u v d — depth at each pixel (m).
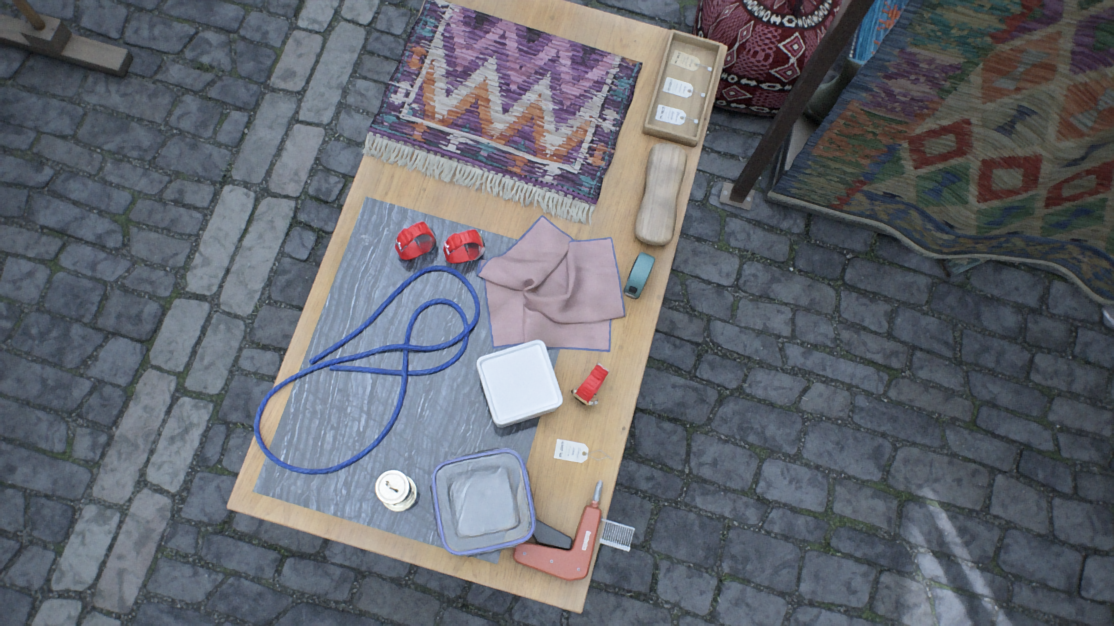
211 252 2.283
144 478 2.108
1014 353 2.331
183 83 2.420
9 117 2.360
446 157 1.579
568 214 1.570
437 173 1.572
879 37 2.592
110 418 2.142
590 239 1.557
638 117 1.636
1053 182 1.891
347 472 1.413
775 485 2.190
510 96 1.623
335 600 2.053
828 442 2.231
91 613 2.013
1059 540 2.195
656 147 1.561
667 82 1.654
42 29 2.326
